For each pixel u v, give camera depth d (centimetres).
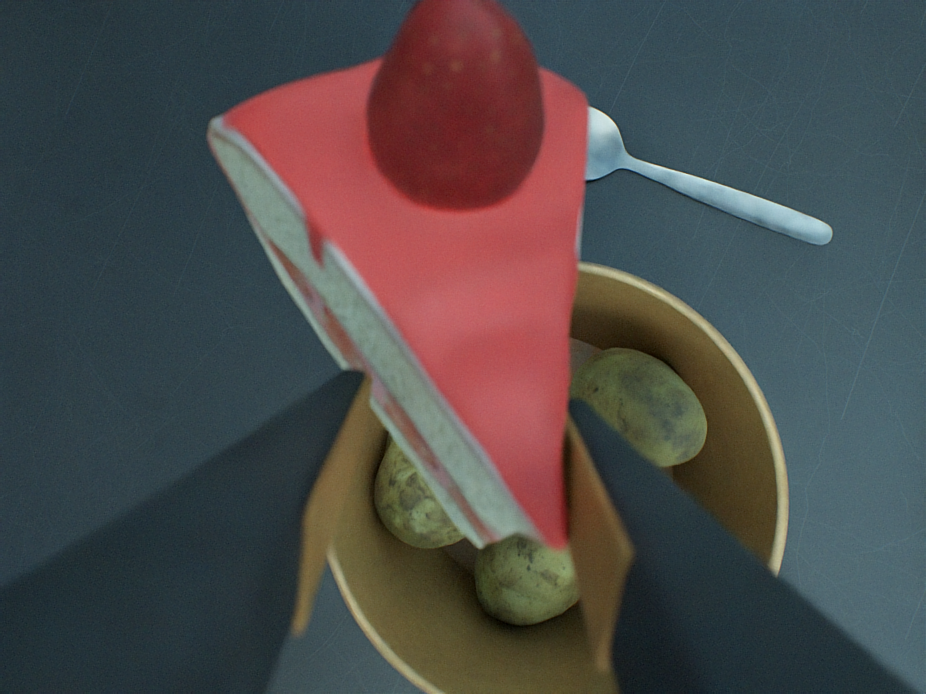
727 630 5.9
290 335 43.7
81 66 47.1
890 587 38.6
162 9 46.9
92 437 44.4
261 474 7.5
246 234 44.7
